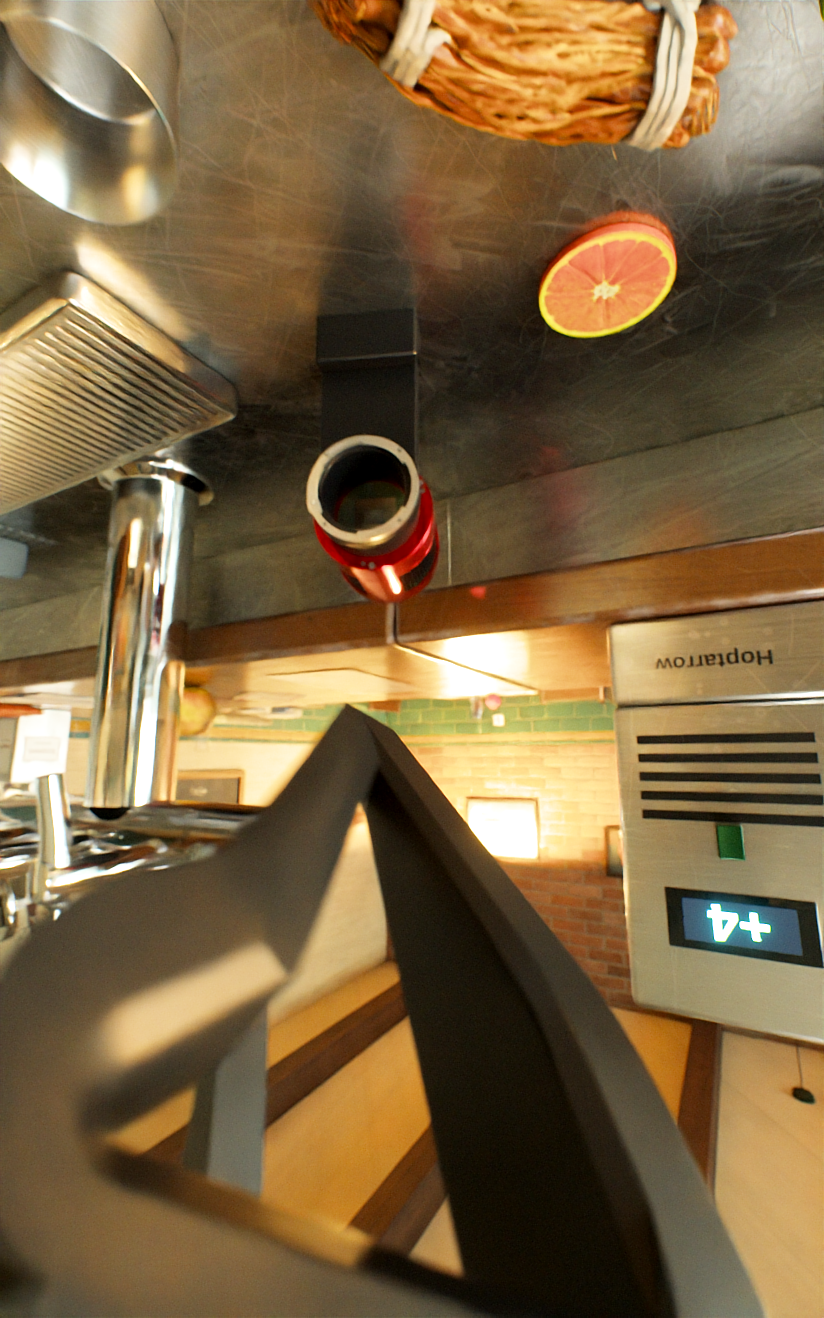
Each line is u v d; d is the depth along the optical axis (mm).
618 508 523
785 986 323
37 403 409
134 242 307
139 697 504
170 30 218
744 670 359
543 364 404
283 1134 2342
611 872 3614
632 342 382
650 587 386
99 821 486
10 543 709
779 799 338
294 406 453
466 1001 55
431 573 423
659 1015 3364
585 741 3836
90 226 298
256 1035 106
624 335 376
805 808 332
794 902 327
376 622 495
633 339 380
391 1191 1837
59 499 615
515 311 356
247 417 468
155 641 519
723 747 358
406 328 350
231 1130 95
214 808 446
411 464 330
